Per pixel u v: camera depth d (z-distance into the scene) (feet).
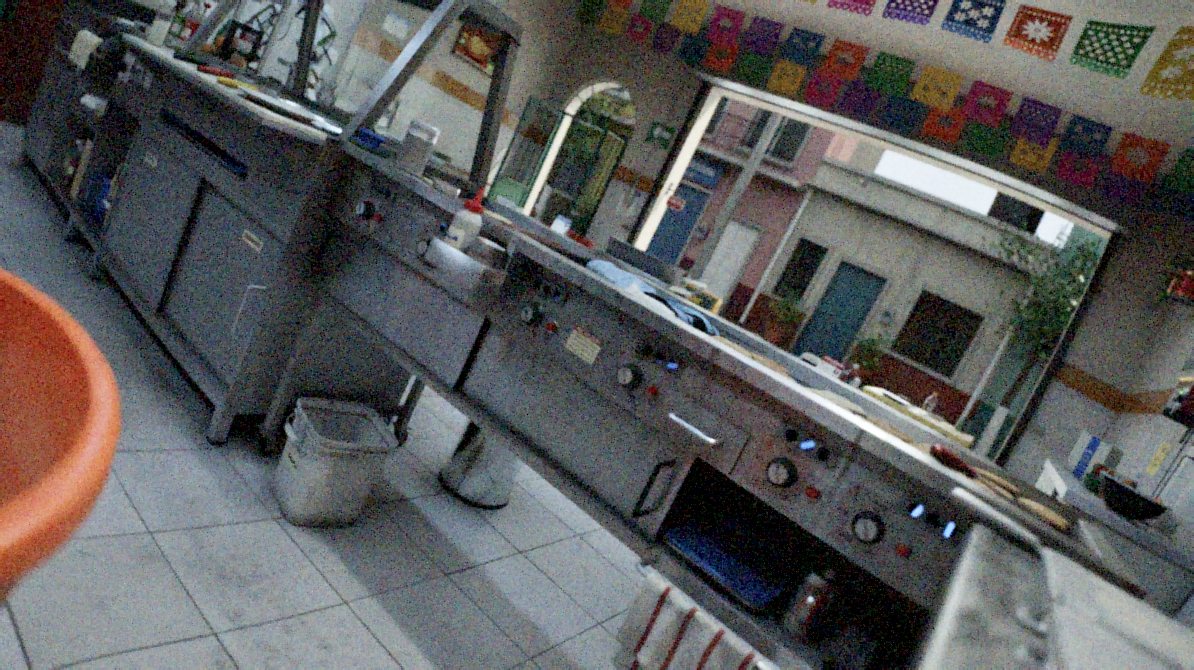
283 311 6.129
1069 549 2.801
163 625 4.044
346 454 5.657
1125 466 10.872
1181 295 11.610
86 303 7.514
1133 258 15.000
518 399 4.793
